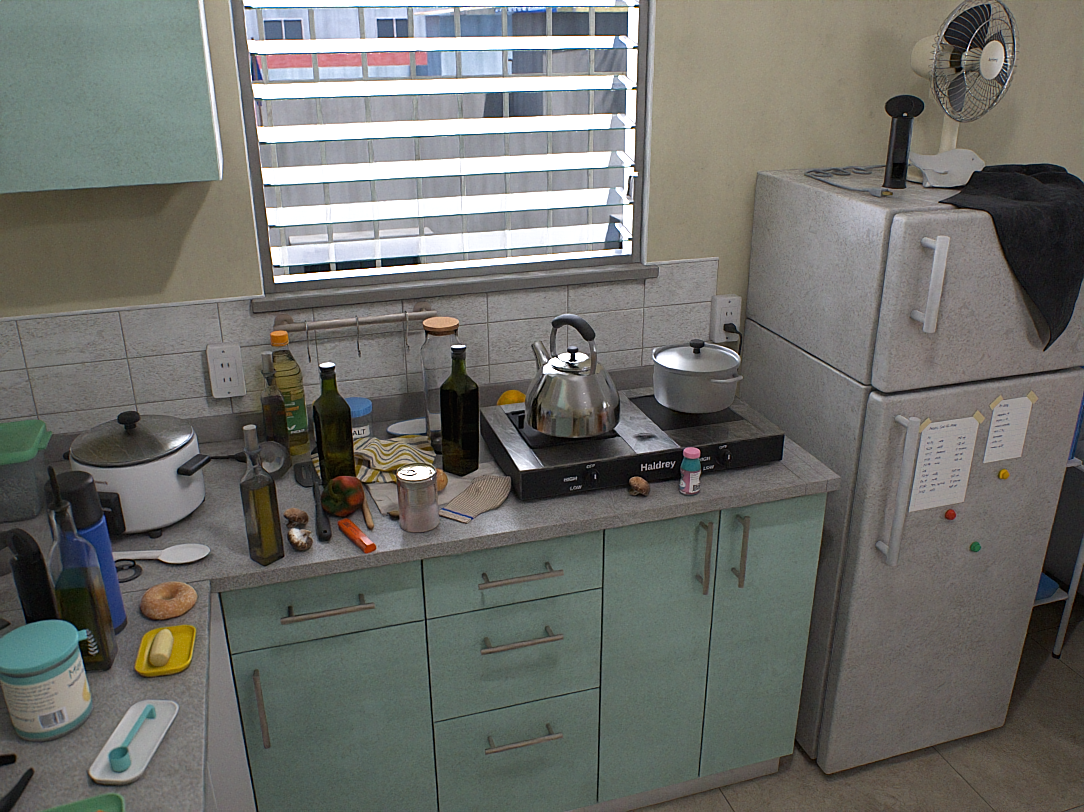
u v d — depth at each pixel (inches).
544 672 76.11
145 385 79.61
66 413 78.45
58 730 48.14
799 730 93.47
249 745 70.11
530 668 75.51
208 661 55.36
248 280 79.09
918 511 80.14
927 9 88.85
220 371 79.79
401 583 68.90
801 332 84.64
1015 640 90.74
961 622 87.25
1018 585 87.82
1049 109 97.35
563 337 89.93
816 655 88.69
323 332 82.65
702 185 88.54
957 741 95.90
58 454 78.94
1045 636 112.15
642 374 93.44
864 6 86.79
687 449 72.58
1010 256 72.50
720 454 75.06
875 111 91.21
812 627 88.81
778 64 86.35
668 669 80.13
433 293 83.56
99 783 45.48
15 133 59.60
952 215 70.06
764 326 90.91
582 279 87.43
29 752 47.38
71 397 78.09
